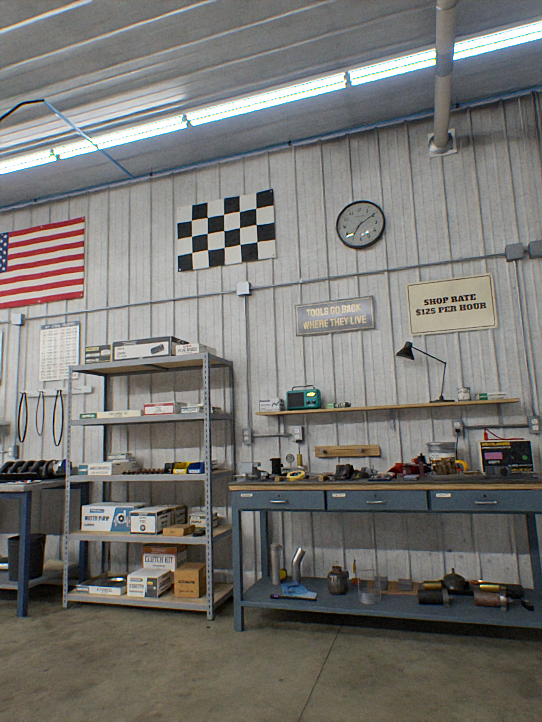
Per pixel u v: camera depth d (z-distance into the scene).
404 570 3.342
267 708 2.144
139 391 4.171
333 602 2.945
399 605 2.852
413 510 2.786
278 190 4.009
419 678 2.354
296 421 3.709
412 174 3.681
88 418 3.744
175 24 2.845
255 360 3.879
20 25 2.798
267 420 3.781
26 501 3.490
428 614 2.696
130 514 3.534
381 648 2.696
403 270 3.609
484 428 3.302
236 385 3.902
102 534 3.559
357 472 3.139
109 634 3.037
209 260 4.088
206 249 4.100
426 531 3.330
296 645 2.776
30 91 3.336
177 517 3.729
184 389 4.041
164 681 2.419
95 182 4.522
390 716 2.049
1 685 2.441
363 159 3.817
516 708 2.072
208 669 2.527
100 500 4.151
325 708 2.127
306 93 3.365
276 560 3.366
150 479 3.472
